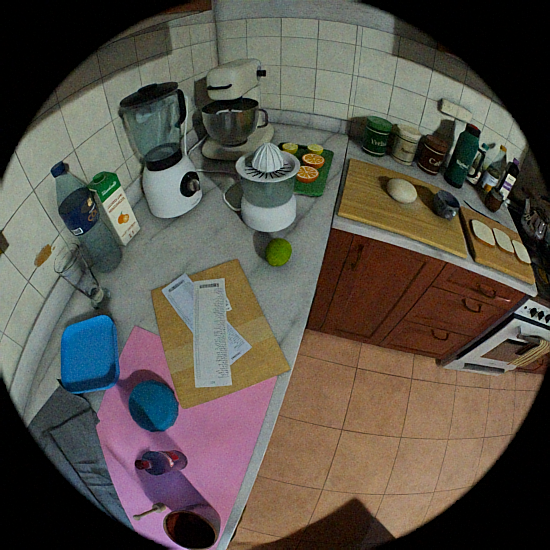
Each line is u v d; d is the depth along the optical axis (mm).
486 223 691
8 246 318
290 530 814
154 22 257
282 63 809
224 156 836
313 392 1273
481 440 966
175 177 605
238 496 329
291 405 1235
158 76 589
